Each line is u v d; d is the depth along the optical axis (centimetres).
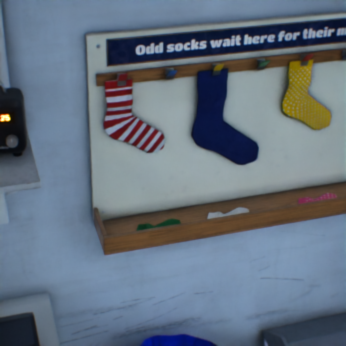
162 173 204.7
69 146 192.5
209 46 186.2
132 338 242.5
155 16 179.0
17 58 174.1
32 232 204.8
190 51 185.3
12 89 163.5
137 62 182.4
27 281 214.4
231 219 203.1
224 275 239.0
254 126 205.4
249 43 189.4
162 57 183.8
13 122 161.5
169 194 209.8
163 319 241.9
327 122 211.2
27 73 177.1
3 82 173.2
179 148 201.6
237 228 205.7
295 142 213.4
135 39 178.6
